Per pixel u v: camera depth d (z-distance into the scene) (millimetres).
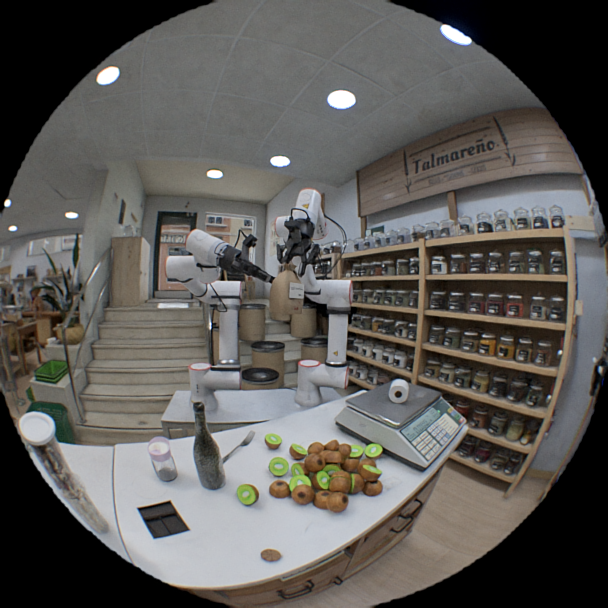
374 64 921
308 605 288
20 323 1637
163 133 1597
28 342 1906
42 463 106
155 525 270
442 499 991
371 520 363
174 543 238
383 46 726
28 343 1902
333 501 403
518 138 853
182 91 1107
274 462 552
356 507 414
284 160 2397
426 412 680
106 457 436
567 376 745
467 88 843
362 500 437
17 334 1522
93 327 2038
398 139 1800
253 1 323
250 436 716
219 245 666
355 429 718
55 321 3275
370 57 860
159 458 433
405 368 1877
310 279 1077
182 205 4971
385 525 479
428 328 1712
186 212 5109
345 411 760
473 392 1248
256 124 1703
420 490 606
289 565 241
